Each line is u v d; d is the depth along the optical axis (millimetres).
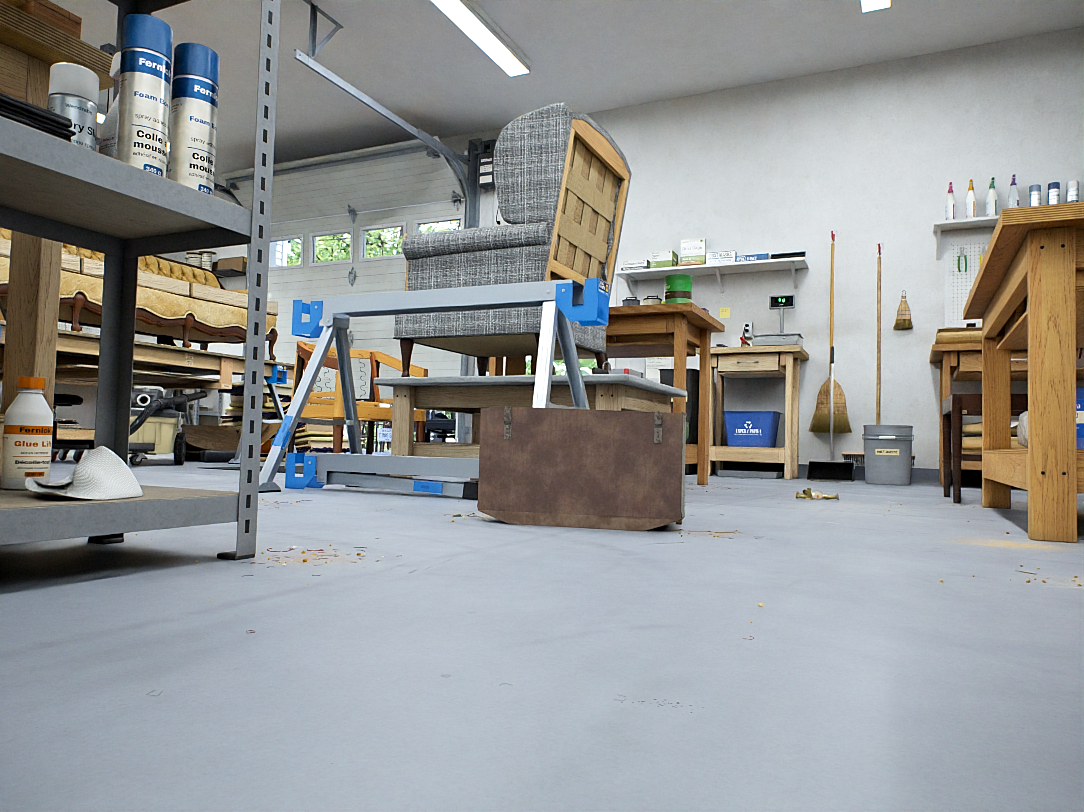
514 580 1056
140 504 1017
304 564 1141
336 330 2827
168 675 599
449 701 556
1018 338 2568
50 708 521
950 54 5346
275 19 1227
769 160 5839
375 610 846
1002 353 2872
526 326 2984
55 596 875
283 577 1031
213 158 1182
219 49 5626
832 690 608
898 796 423
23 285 1343
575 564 1214
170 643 691
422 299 2636
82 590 912
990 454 2624
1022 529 2032
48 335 1339
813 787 431
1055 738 518
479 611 856
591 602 922
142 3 1376
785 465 5190
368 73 5925
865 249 5511
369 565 1149
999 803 418
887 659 704
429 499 2492
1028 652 745
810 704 572
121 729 488
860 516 2301
